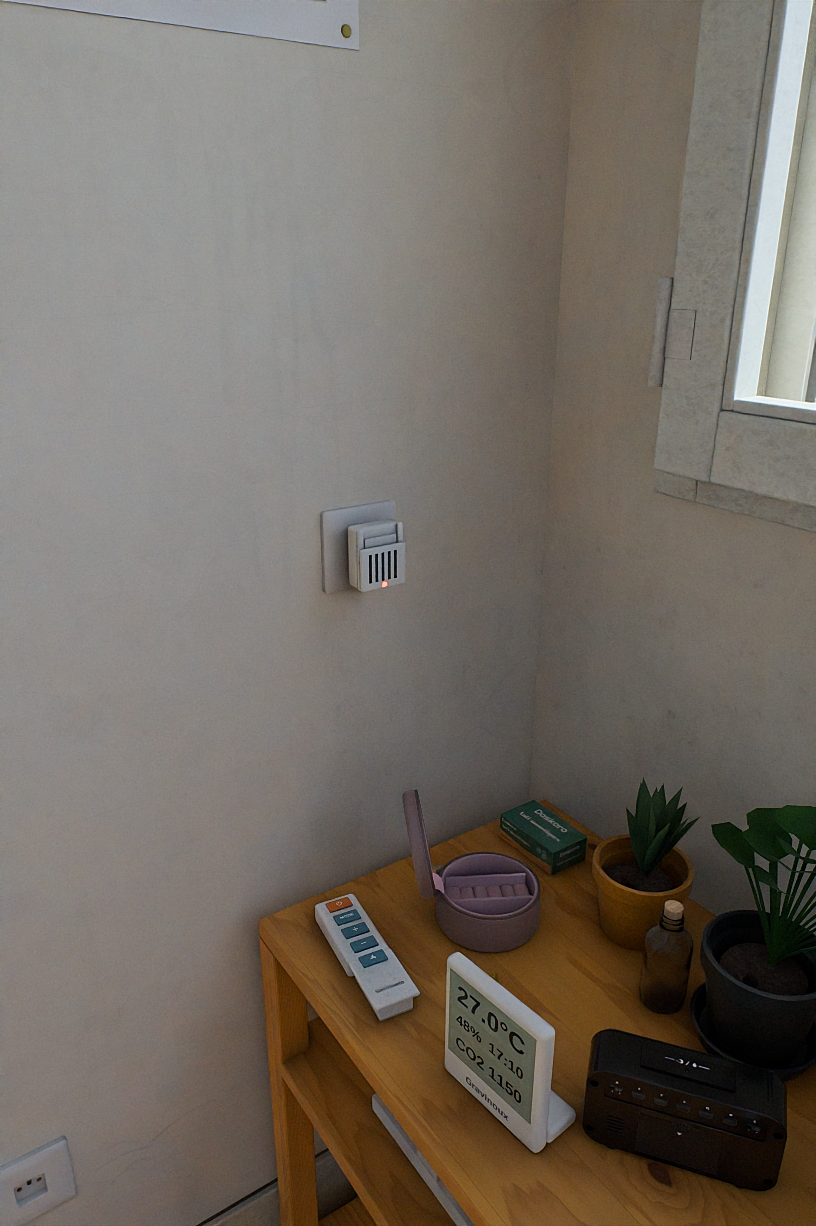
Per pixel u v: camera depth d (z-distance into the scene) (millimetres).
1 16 586
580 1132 657
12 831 766
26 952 810
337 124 733
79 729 772
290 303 759
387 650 937
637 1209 604
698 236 717
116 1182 956
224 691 841
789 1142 649
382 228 785
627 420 878
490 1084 660
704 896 925
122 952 869
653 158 790
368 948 803
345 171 750
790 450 689
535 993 782
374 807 997
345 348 801
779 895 689
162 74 650
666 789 938
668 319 756
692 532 840
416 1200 773
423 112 772
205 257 707
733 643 828
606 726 995
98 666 763
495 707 1057
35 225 634
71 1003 854
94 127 636
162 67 648
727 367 724
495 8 780
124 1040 903
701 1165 619
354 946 803
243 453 777
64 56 612
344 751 947
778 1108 593
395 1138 824
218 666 829
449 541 938
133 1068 921
